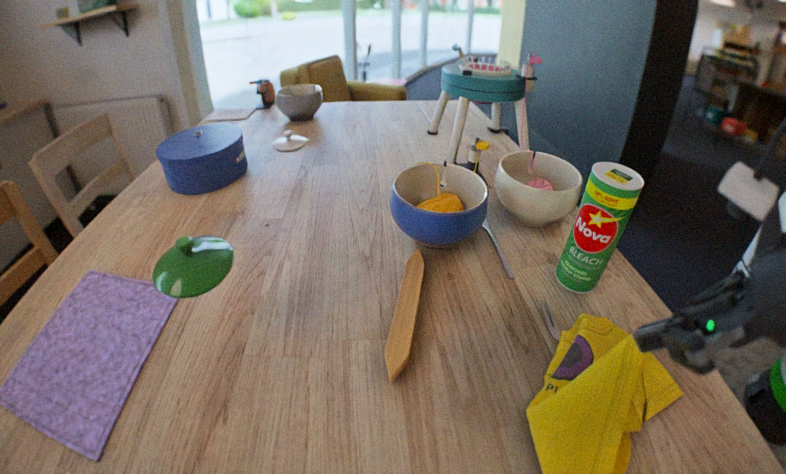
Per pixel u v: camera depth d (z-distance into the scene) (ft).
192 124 5.062
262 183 2.129
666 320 0.628
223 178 2.040
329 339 1.095
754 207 0.401
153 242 1.516
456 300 1.264
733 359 1.130
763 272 0.362
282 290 1.305
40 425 0.528
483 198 1.432
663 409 0.689
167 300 1.169
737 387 0.967
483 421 0.795
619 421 0.605
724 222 4.837
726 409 0.589
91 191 2.499
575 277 1.222
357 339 1.099
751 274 0.391
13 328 0.824
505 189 1.625
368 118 3.317
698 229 4.780
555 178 1.840
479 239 1.619
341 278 1.385
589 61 5.637
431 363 1.004
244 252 1.510
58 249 4.231
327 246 1.579
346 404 0.864
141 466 0.562
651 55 4.141
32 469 0.388
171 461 0.606
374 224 1.747
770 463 0.330
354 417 0.824
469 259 1.487
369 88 6.642
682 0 3.742
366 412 0.841
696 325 0.513
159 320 1.069
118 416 0.683
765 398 0.749
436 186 1.812
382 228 1.715
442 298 1.278
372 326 1.154
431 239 1.388
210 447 0.678
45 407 0.594
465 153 2.562
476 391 0.894
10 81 4.256
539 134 7.808
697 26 24.312
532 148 8.187
